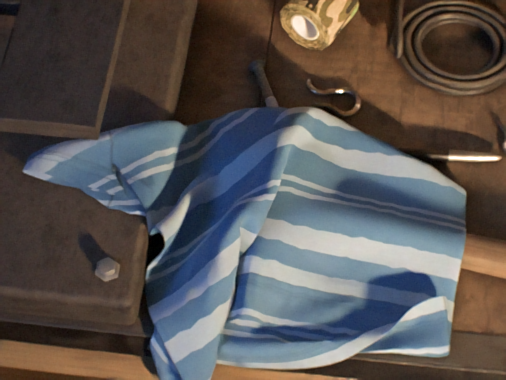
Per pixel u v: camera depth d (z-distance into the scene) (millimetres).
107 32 905
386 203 1067
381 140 1099
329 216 1048
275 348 1003
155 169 1061
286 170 1069
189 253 1051
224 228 1022
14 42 901
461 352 1010
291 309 1027
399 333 1013
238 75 1165
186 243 1059
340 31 1194
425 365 1004
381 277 1041
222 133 1112
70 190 1055
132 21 1155
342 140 1101
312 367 1027
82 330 1023
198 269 1022
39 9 918
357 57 1177
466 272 1051
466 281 1047
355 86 1158
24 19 913
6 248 1024
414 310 1011
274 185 1037
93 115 865
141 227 1036
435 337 1006
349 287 1037
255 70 1156
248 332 1017
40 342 1050
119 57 1132
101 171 1058
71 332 1028
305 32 1176
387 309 1027
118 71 1124
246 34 1192
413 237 1038
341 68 1170
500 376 1004
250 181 1055
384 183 1083
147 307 1033
